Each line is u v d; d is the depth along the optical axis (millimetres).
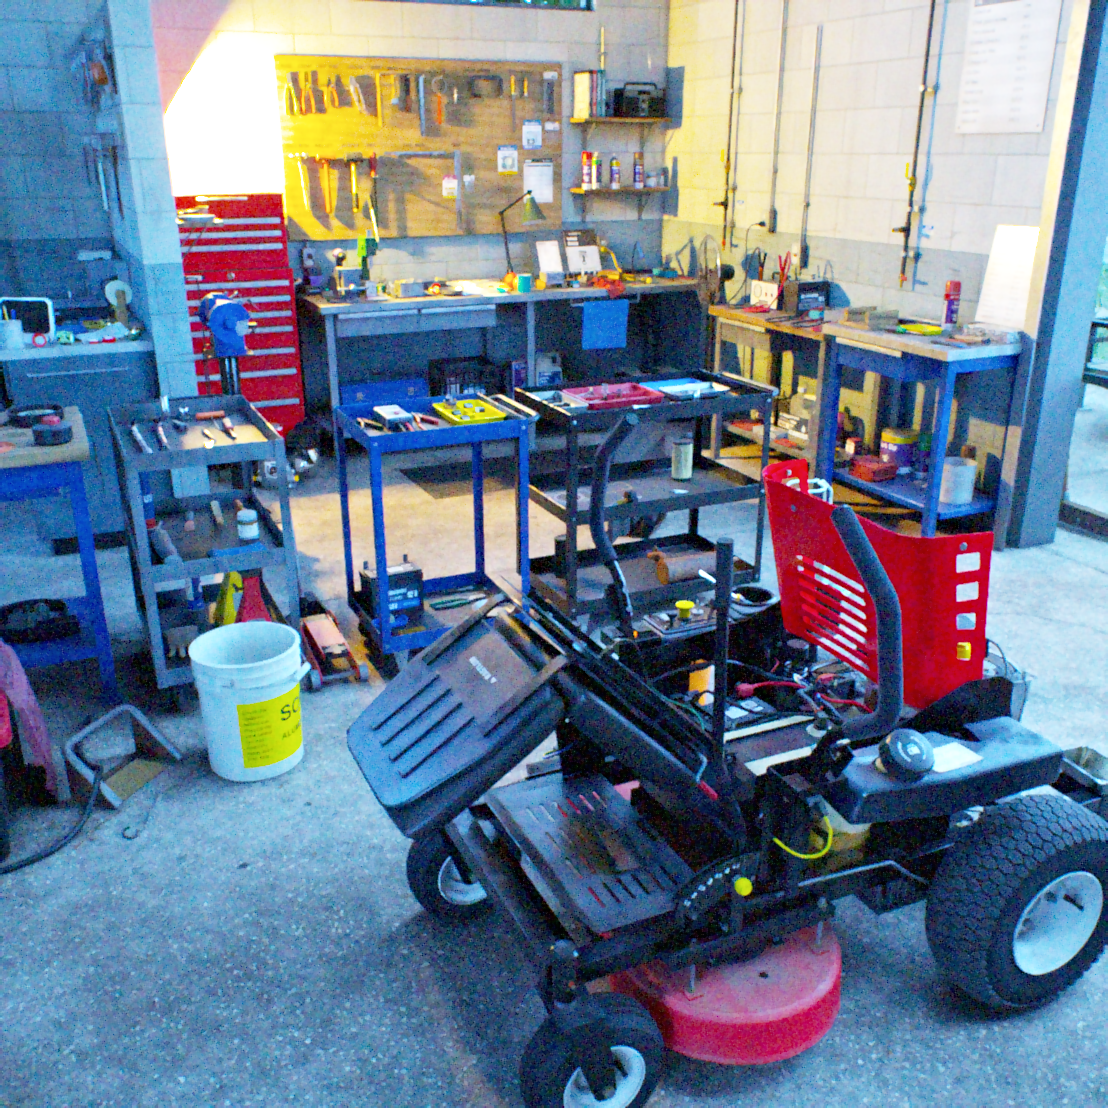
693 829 2291
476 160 6514
